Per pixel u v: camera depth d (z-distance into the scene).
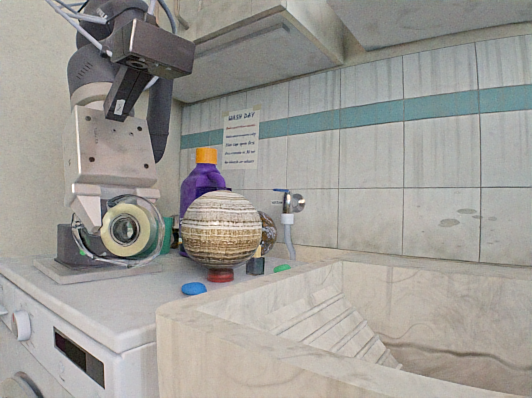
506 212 0.588
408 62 0.709
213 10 0.669
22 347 0.523
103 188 0.337
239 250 0.528
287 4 0.579
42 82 0.794
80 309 0.386
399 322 0.582
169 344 0.294
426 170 0.683
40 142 0.798
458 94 0.646
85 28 0.417
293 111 0.891
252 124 0.977
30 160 0.779
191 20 0.711
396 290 0.590
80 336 0.364
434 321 0.546
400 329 0.580
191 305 0.336
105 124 0.350
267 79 0.919
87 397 0.353
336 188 0.809
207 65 0.833
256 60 0.798
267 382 0.227
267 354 0.228
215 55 0.748
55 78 0.822
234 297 0.381
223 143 1.047
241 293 0.392
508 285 0.481
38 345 0.456
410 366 0.564
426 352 0.549
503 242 0.590
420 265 0.610
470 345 0.507
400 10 0.586
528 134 0.567
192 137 1.141
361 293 0.629
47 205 0.816
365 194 0.763
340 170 0.803
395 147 0.724
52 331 0.418
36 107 0.786
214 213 0.520
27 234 0.775
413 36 0.678
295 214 0.876
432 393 0.173
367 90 0.767
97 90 0.355
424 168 0.686
